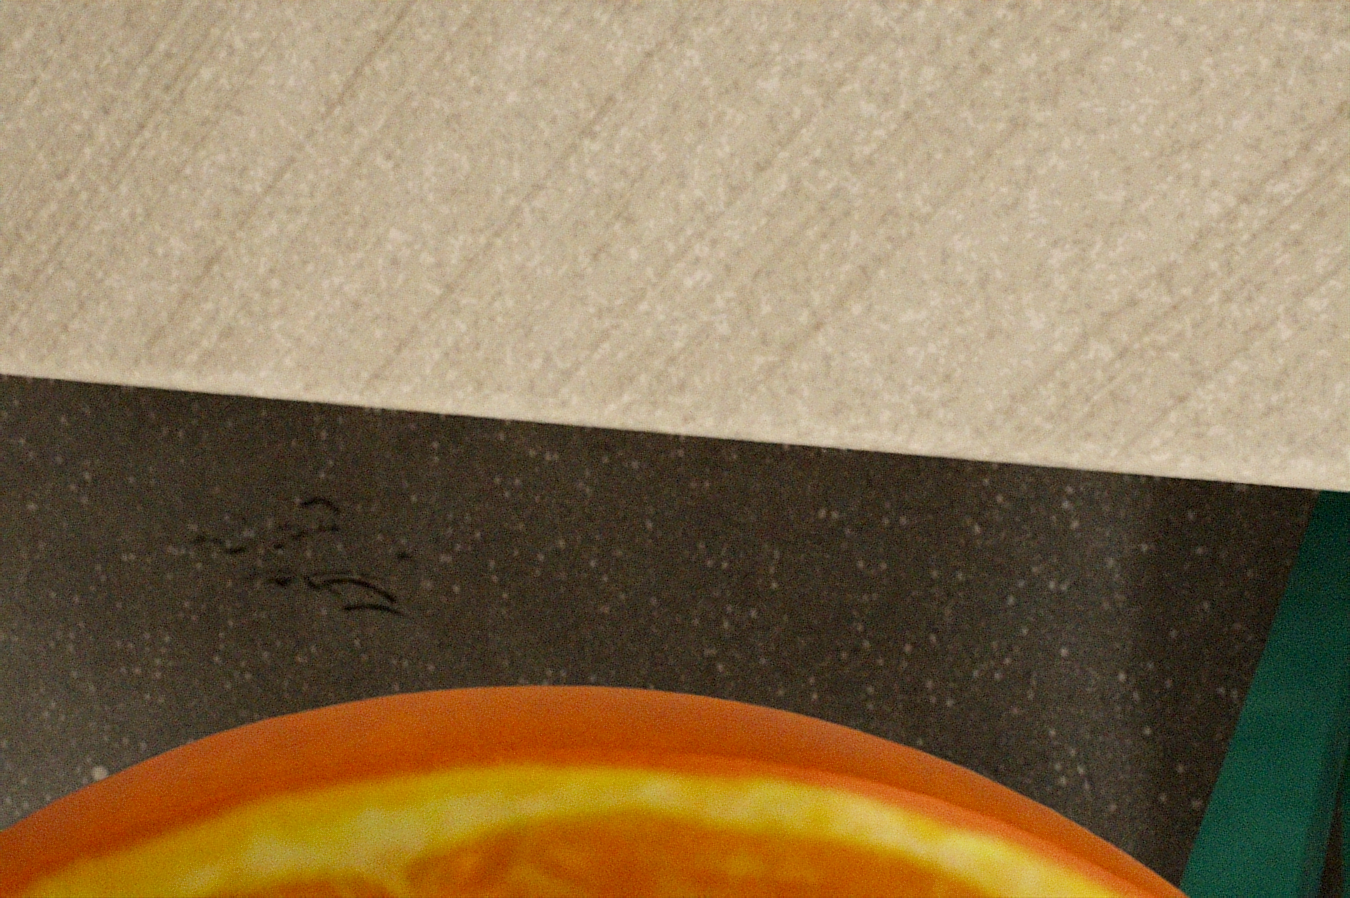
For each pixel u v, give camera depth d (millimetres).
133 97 418
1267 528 1214
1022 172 335
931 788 56
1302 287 318
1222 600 1237
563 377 385
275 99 402
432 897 53
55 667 1719
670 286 370
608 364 380
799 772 54
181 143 415
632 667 1448
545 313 384
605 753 53
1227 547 1228
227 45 404
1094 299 334
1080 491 1263
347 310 405
